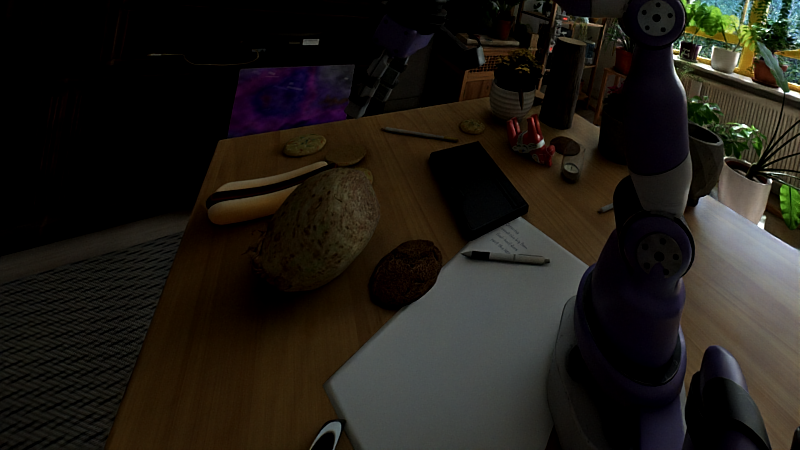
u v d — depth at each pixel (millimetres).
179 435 225
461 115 831
